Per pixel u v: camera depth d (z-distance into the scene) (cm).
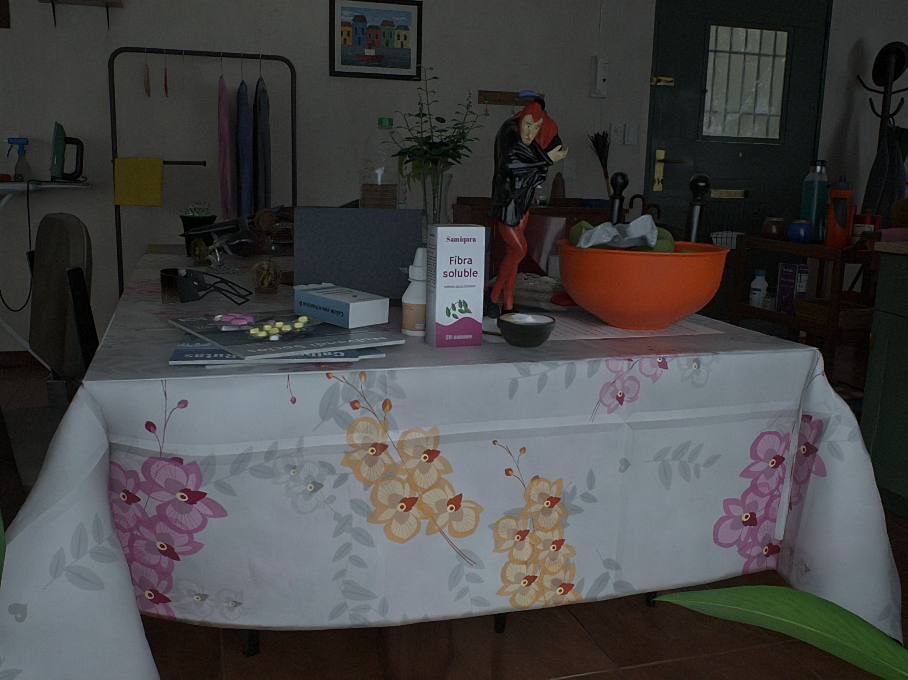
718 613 90.9
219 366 94.4
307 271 135.5
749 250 525.8
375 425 95.6
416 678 136.0
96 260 419.7
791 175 525.2
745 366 109.1
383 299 116.8
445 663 138.0
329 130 440.0
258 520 93.4
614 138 484.4
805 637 85.5
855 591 107.9
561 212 448.4
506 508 102.9
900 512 257.3
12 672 80.3
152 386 88.1
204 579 96.1
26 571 81.4
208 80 418.6
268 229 216.9
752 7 495.8
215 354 97.6
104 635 84.3
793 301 301.6
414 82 447.7
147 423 88.3
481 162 466.5
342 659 175.1
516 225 115.2
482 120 462.1
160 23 407.6
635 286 115.9
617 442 105.6
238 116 415.1
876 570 108.3
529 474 102.9
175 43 411.1
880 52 507.0
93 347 195.0
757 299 324.1
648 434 106.9
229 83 421.7
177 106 416.9
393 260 137.9
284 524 94.4
